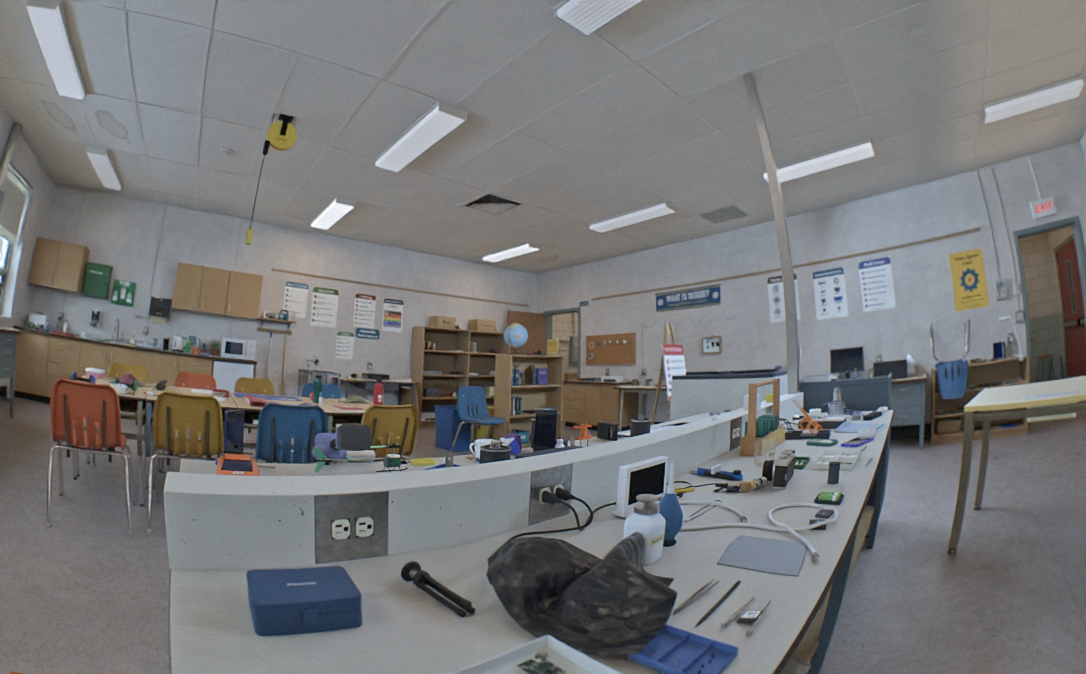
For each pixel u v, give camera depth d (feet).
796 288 15.345
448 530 2.185
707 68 8.015
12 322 11.188
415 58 8.629
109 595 3.257
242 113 10.556
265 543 1.647
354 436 3.409
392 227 20.574
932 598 2.301
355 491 1.965
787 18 6.027
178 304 16.500
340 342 21.540
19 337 11.415
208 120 10.771
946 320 9.539
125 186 15.276
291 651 1.035
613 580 1.432
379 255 23.611
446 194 16.285
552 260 25.834
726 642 1.011
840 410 5.152
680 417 8.689
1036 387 2.857
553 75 8.985
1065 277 6.778
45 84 7.756
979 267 8.527
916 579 2.872
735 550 1.767
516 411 16.754
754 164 11.916
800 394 6.242
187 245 17.960
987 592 1.662
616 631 1.217
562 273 27.801
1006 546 2.132
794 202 14.453
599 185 14.735
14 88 7.507
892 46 5.627
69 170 13.223
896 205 11.774
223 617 1.134
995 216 7.985
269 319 19.056
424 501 2.144
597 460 2.927
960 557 2.695
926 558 3.199
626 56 8.059
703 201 15.371
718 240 18.997
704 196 14.895
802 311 14.963
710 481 3.174
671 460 3.483
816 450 3.557
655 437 3.596
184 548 1.431
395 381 21.095
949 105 6.473
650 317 21.723
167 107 9.893
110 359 13.701
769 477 2.809
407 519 2.069
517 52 8.321
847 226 13.621
